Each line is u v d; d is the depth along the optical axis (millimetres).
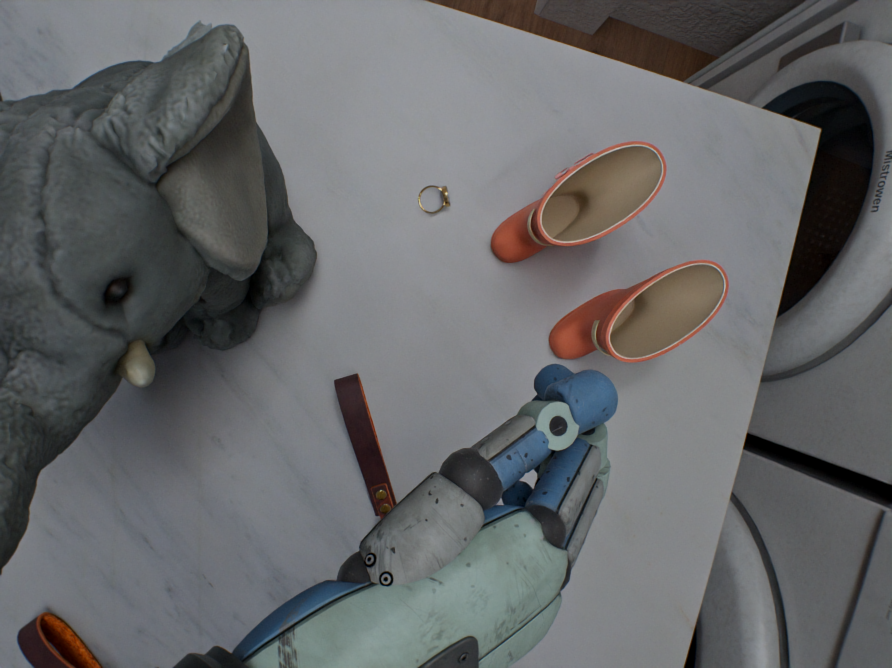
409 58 403
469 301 423
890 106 583
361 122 402
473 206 418
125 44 377
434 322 421
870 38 690
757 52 940
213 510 409
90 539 399
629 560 458
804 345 642
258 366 406
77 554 398
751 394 462
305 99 396
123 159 204
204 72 205
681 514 462
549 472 169
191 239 235
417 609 135
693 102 436
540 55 416
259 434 410
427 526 144
